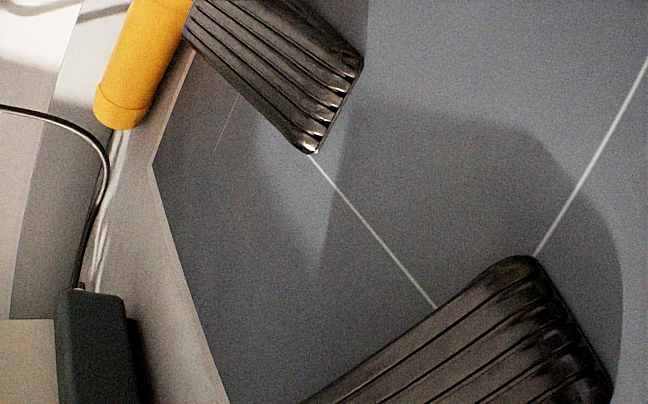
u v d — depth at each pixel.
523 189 0.100
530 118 0.101
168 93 0.327
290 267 0.165
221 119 0.237
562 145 0.094
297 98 0.162
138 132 0.376
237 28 0.186
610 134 0.085
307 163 0.168
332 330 0.142
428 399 0.092
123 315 0.280
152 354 0.263
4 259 0.503
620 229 0.081
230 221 0.208
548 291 0.088
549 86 0.098
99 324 0.263
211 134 0.244
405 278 0.123
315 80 0.158
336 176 0.154
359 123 0.150
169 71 0.338
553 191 0.094
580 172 0.090
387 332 0.125
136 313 0.298
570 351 0.080
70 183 0.479
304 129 0.162
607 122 0.086
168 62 0.324
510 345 0.085
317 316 0.149
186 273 0.238
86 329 0.255
